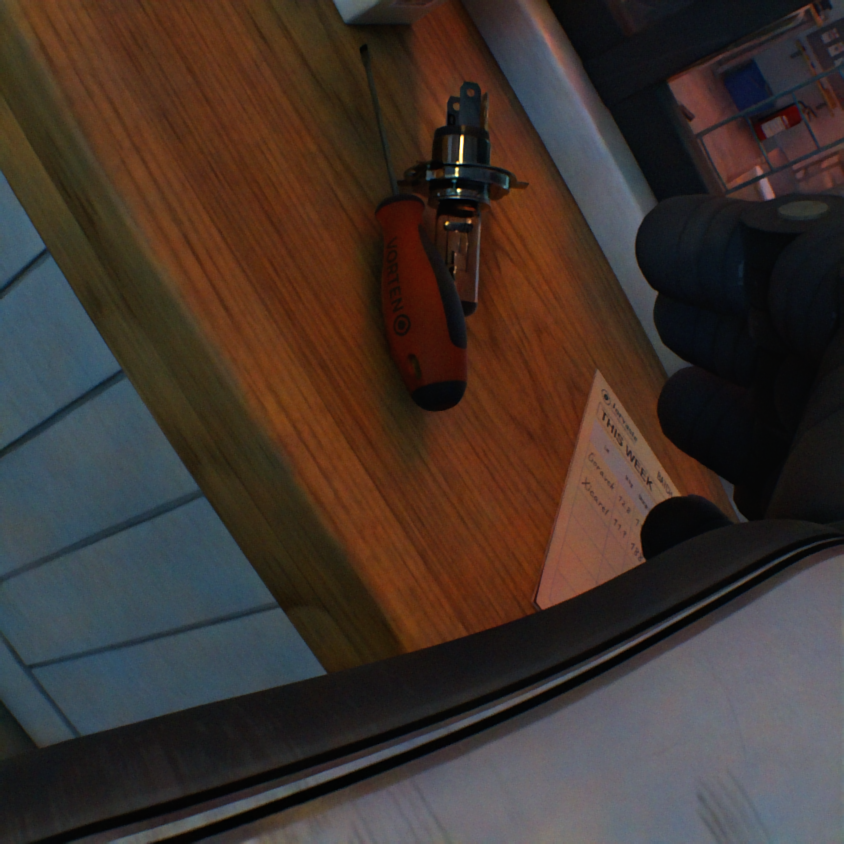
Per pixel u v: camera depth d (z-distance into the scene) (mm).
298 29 330
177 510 770
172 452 737
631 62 473
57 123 233
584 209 490
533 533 345
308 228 297
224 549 766
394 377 308
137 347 259
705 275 127
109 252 246
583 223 487
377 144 347
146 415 730
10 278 729
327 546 263
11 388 797
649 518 198
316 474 263
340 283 301
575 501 377
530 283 412
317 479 263
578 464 389
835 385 77
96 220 243
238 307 260
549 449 376
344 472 273
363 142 340
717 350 159
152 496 776
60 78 231
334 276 300
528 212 435
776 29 3298
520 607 323
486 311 371
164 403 264
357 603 269
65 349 738
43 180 245
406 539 286
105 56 247
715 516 193
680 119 500
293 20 330
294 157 303
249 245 271
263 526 271
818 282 103
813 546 50
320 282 293
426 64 404
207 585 800
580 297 451
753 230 116
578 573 360
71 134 233
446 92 410
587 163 477
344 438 278
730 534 54
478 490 326
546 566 343
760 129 6766
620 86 482
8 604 990
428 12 397
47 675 1030
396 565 278
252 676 838
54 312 723
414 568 284
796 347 111
